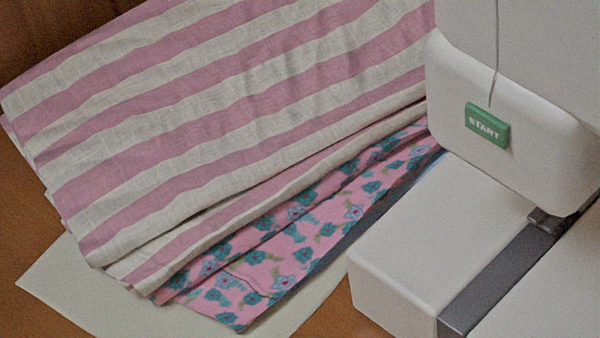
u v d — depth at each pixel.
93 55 0.907
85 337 0.798
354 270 0.747
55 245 0.841
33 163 0.874
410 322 0.738
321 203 0.825
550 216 0.728
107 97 0.881
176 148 0.844
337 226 0.811
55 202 0.837
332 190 0.824
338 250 0.814
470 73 0.617
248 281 0.798
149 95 0.875
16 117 0.889
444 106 0.647
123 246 0.803
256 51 0.889
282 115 0.853
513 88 0.604
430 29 0.872
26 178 0.878
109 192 0.834
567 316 0.701
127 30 0.916
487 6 0.579
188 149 0.842
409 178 0.840
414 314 0.727
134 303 0.809
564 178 0.619
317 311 0.792
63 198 0.837
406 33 0.878
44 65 0.912
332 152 0.819
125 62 0.901
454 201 0.754
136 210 0.811
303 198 0.816
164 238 0.807
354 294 0.770
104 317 0.804
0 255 0.842
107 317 0.804
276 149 0.824
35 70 0.912
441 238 0.740
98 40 0.915
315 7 0.907
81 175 0.840
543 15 0.555
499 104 0.612
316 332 0.784
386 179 0.828
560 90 0.580
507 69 0.599
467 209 0.750
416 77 0.847
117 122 0.856
